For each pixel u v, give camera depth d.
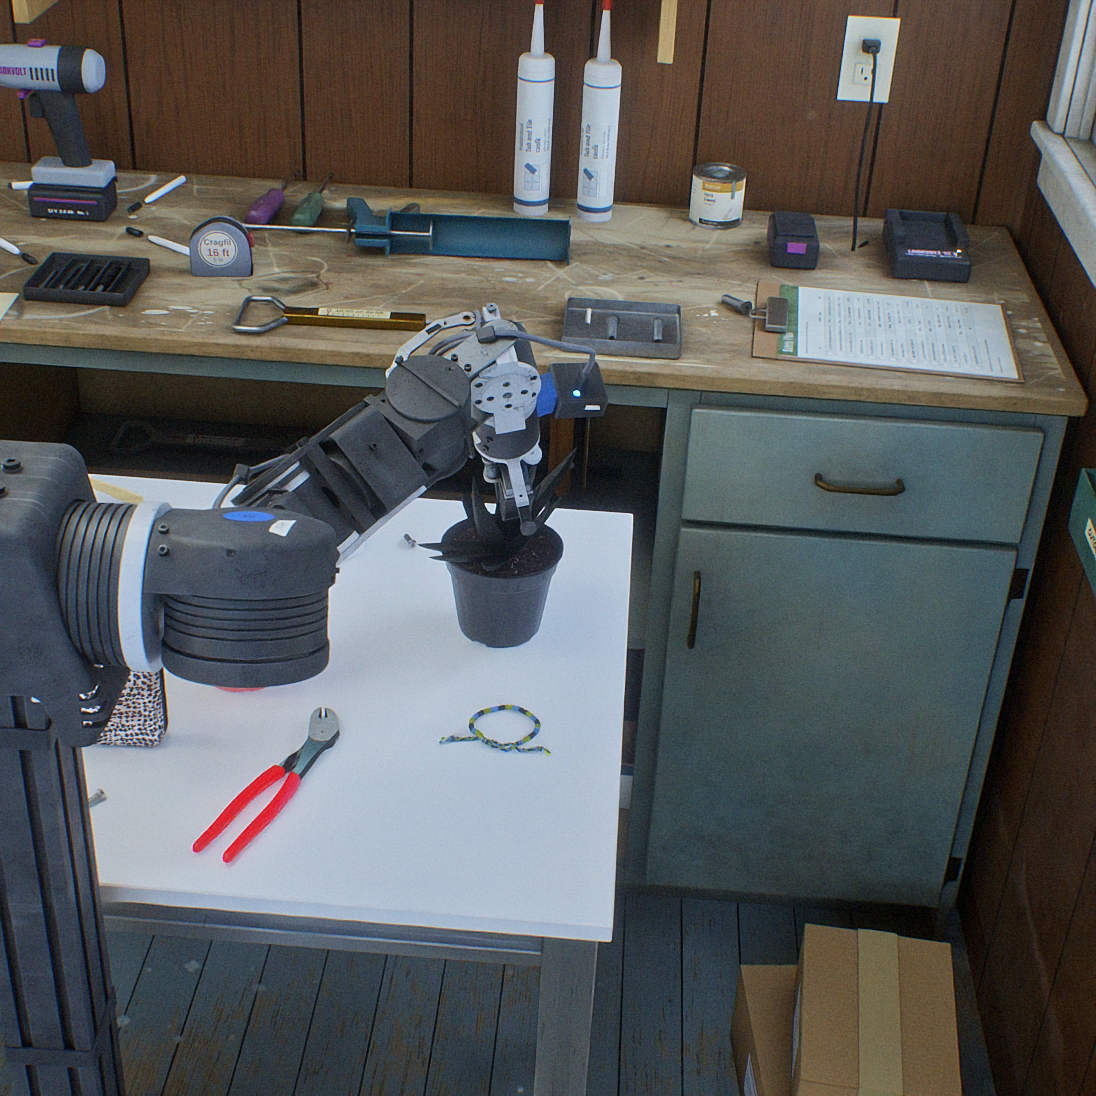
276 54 2.340
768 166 2.376
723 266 2.207
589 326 2.013
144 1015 2.236
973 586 2.047
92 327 1.959
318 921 1.309
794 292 2.131
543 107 2.261
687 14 2.274
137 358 1.984
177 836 1.340
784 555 2.042
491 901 1.293
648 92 2.333
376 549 1.724
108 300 2.007
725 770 2.221
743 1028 2.147
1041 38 2.259
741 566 2.054
